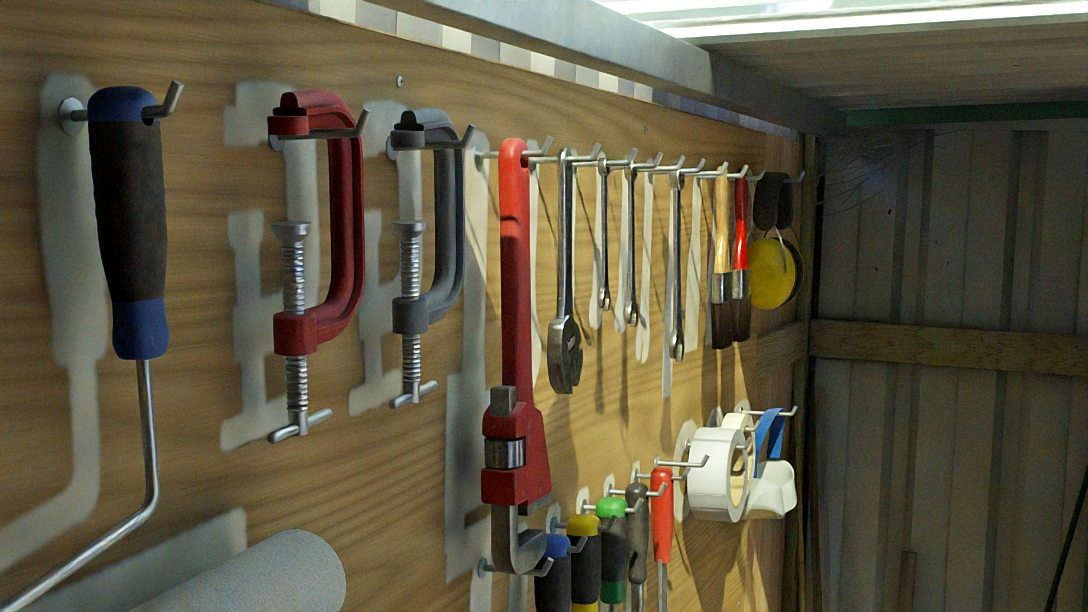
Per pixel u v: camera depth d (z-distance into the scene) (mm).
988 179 2379
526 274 1018
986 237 2388
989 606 2444
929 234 2424
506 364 1014
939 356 2404
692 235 1619
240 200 737
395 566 940
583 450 1298
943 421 2439
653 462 1526
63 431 617
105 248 591
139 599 676
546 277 1177
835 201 2484
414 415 953
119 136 581
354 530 881
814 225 2480
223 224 724
